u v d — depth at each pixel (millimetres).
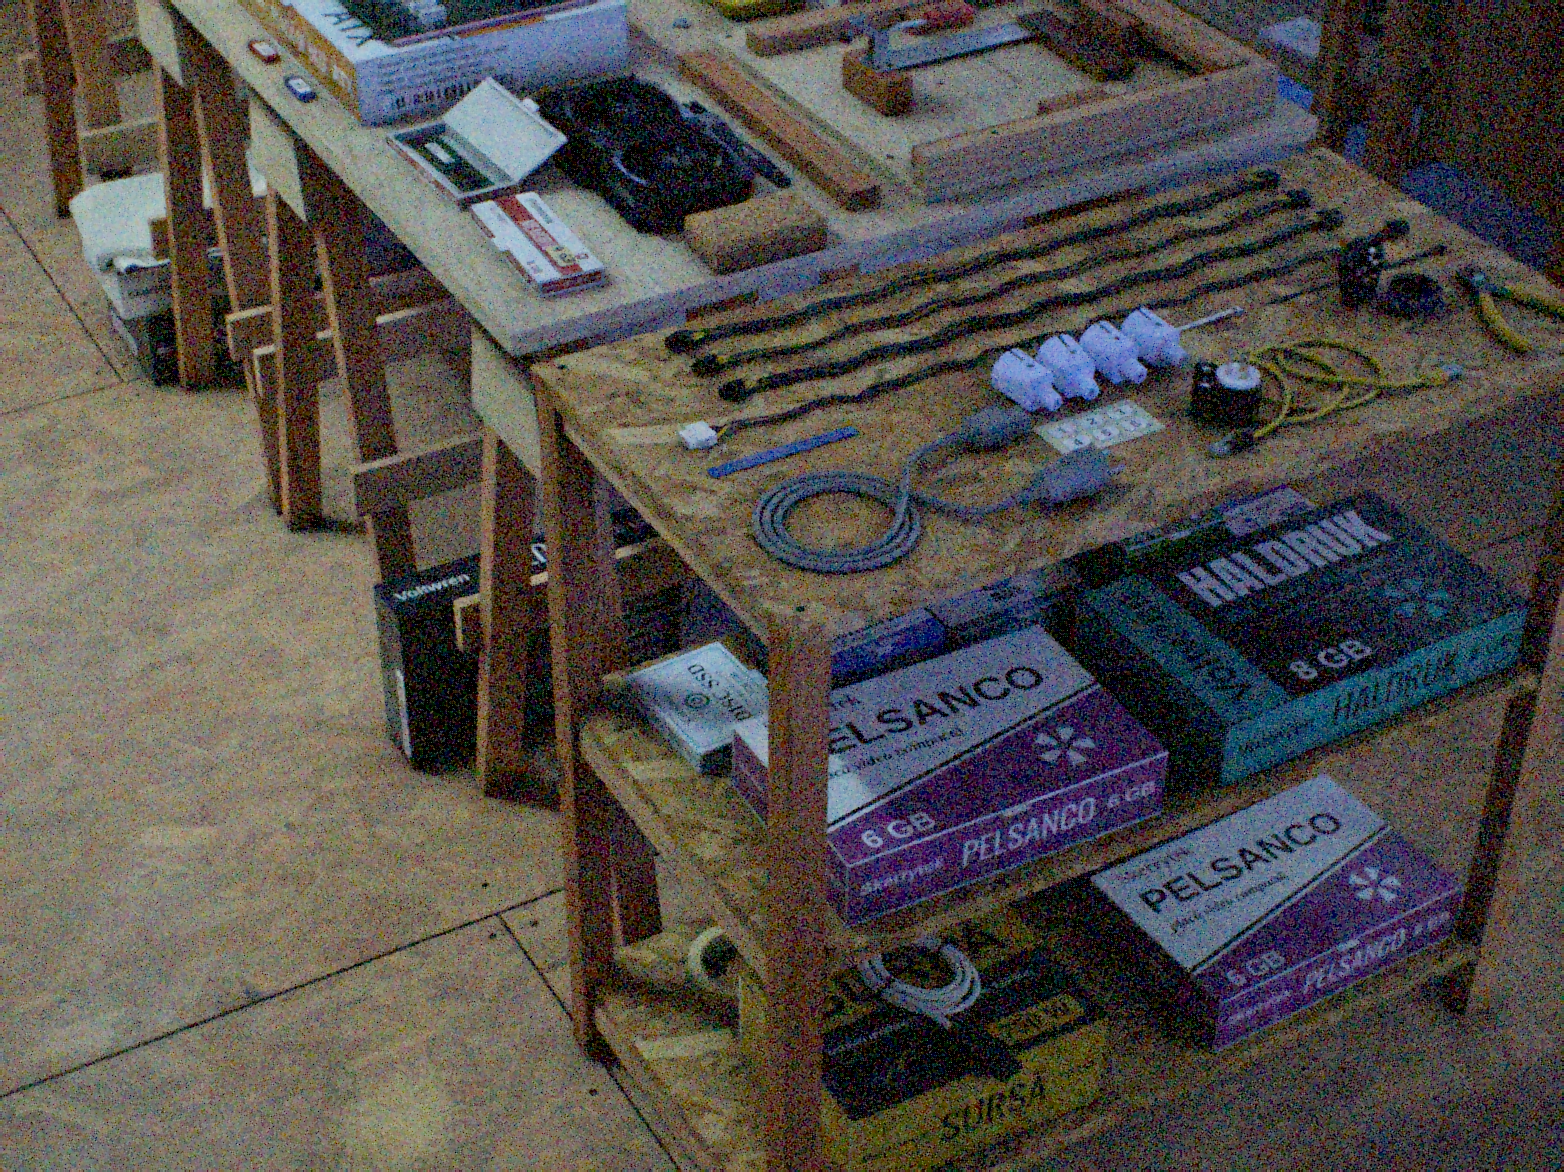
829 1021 2266
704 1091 2347
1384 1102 2475
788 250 2189
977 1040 2220
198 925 2668
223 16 2615
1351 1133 2442
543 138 2297
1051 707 2158
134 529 3269
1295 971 2394
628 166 2277
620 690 2284
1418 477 3388
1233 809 2179
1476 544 3260
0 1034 2537
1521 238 3947
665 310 2152
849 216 2259
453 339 3212
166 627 3097
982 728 2134
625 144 2284
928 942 2330
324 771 2876
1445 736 2940
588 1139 2431
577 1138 2431
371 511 2904
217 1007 2571
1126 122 2350
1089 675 2195
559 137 2288
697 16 2621
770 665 1841
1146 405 2038
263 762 2888
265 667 3033
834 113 2404
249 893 2709
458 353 3638
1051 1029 2260
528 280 2147
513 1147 2422
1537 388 2081
